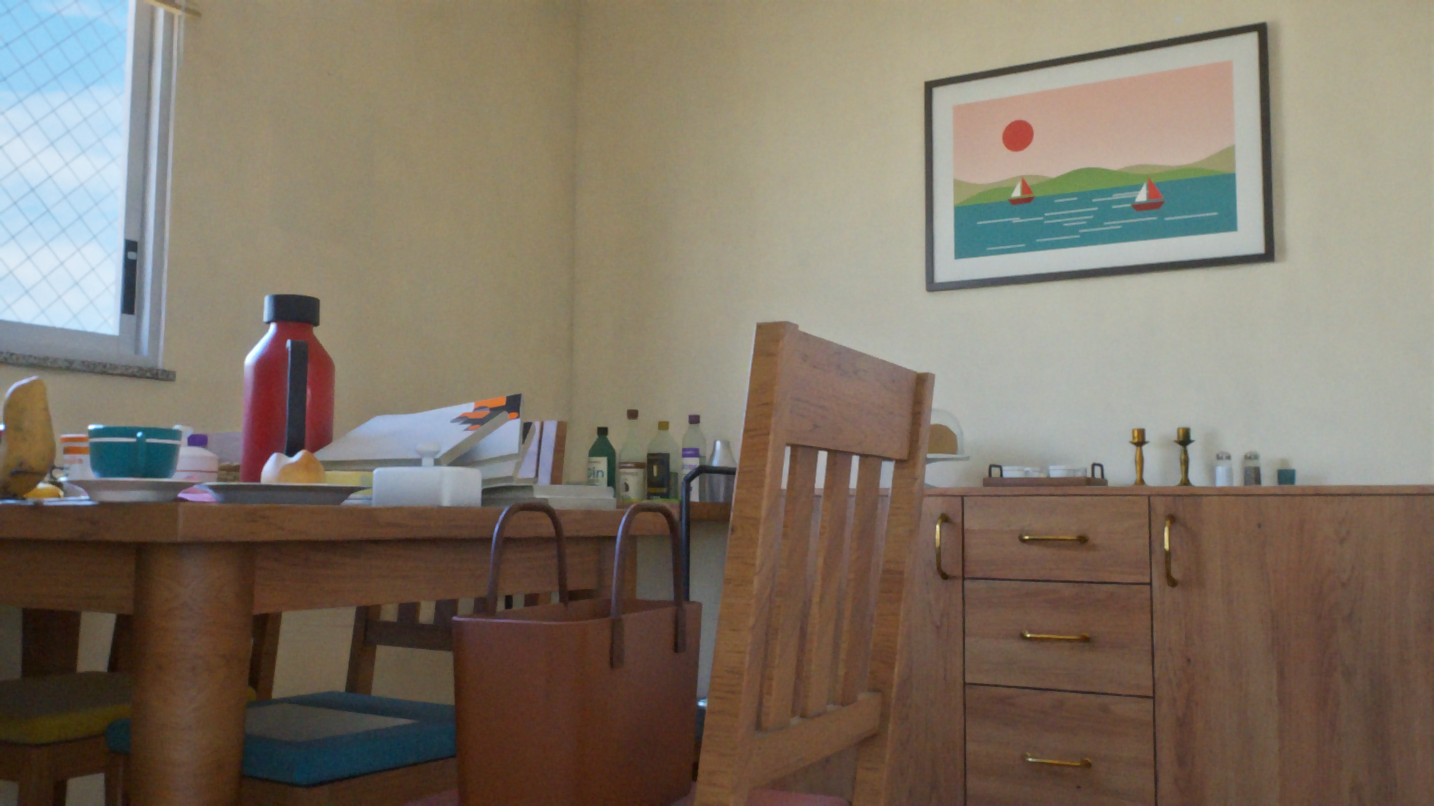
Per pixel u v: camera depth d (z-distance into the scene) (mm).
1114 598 2660
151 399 2696
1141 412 3074
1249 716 2511
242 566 1219
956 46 3391
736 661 973
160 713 1172
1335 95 2912
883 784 1301
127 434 1151
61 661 2370
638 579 3765
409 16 3401
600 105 3977
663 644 1274
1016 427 3226
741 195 3692
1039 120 3242
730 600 979
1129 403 3090
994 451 3250
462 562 1492
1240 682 2524
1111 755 2638
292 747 1616
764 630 991
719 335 3691
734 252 3688
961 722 2804
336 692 2115
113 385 2623
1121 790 2622
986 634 2791
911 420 1312
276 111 3009
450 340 3487
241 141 2920
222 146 2875
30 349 2489
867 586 1249
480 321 3595
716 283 3711
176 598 1172
